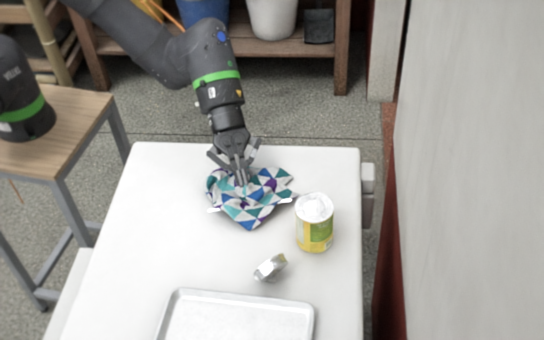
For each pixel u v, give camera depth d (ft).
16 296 7.095
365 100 9.197
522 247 1.488
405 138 3.978
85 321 3.604
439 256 2.601
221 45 4.021
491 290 1.759
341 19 8.291
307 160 4.436
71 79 9.241
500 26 1.761
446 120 2.538
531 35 1.481
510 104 1.627
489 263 1.787
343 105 9.147
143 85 9.800
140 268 3.846
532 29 1.476
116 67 10.191
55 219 7.889
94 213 7.920
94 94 5.475
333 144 8.561
